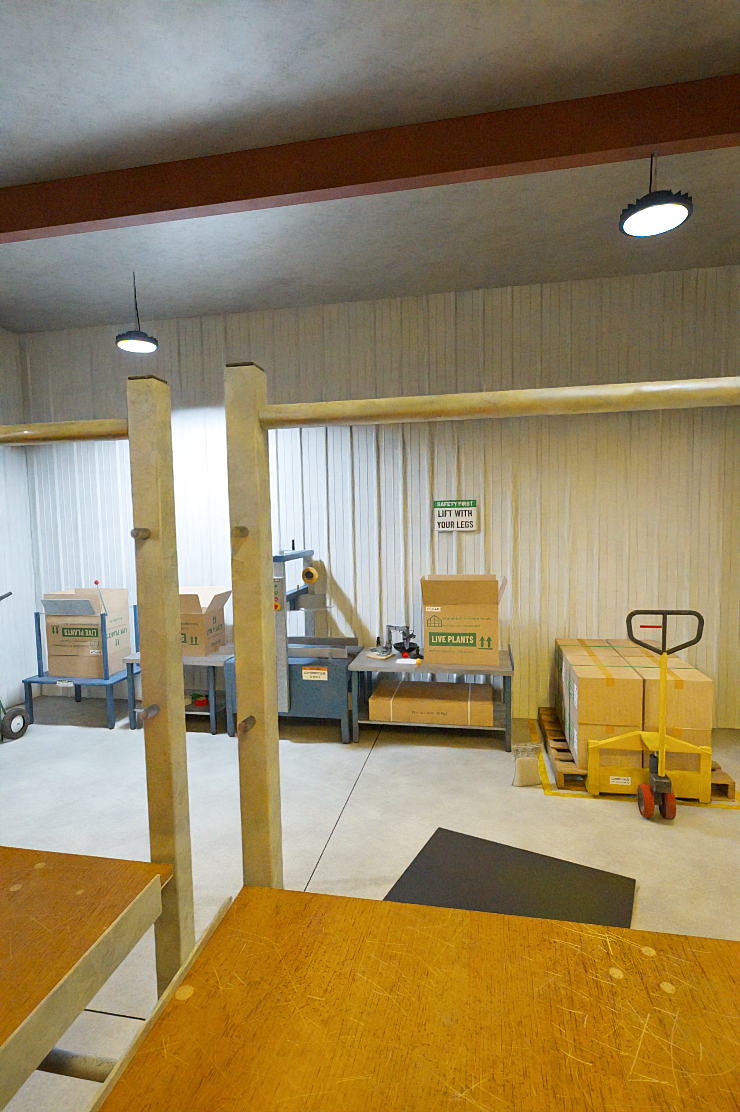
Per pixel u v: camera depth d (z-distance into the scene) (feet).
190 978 1.592
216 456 17.001
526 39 7.216
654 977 1.564
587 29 7.085
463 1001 1.499
